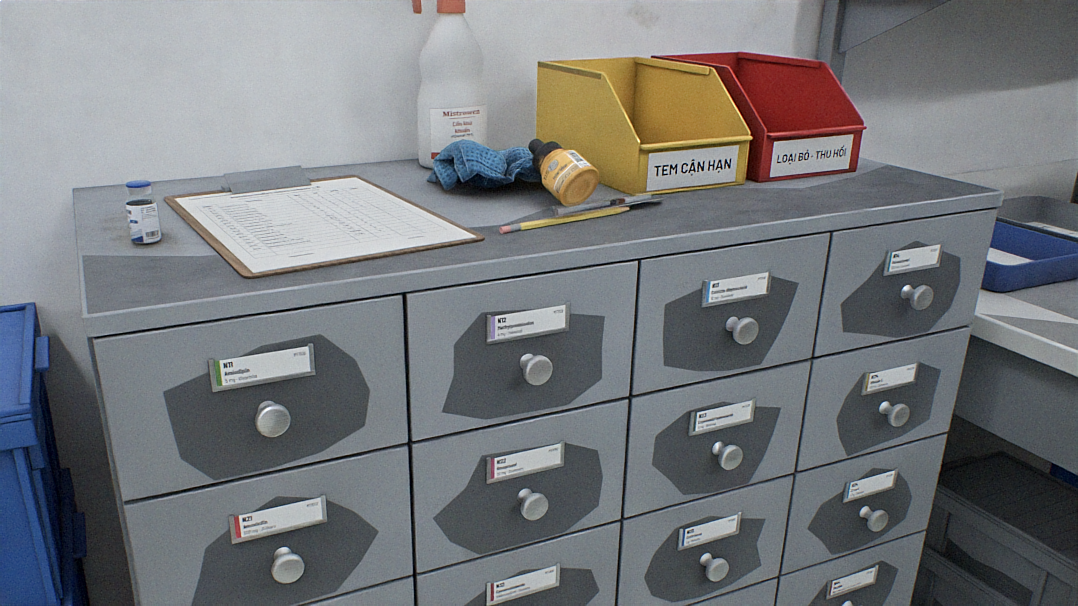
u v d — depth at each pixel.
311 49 1.100
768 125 1.229
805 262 0.924
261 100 1.097
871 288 0.977
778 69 1.195
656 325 0.875
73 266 1.077
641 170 0.978
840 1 1.324
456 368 0.800
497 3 1.173
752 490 1.015
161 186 1.044
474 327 0.792
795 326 0.951
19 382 0.862
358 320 0.745
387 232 0.846
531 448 0.866
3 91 0.985
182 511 0.742
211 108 1.077
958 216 0.993
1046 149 1.702
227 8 1.046
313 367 0.741
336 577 0.827
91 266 0.765
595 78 1.022
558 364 0.844
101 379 0.677
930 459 1.129
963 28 1.512
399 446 0.808
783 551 1.079
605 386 0.876
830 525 1.094
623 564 0.973
